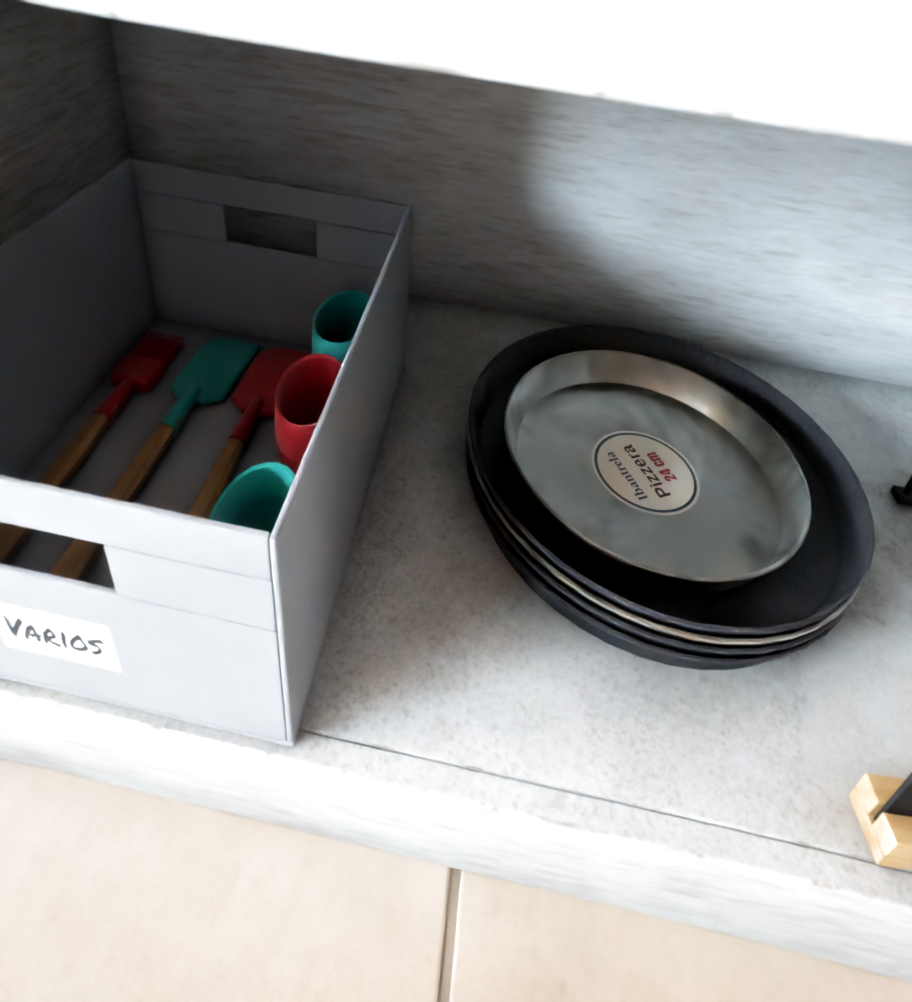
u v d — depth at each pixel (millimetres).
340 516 415
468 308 735
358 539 478
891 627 468
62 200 610
